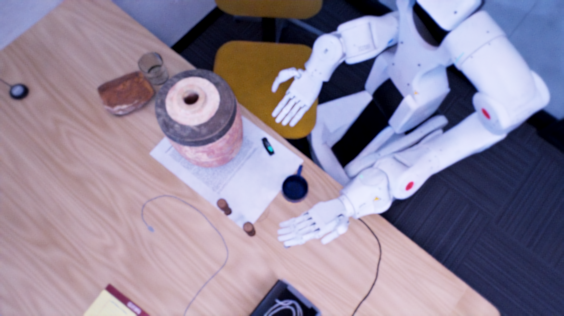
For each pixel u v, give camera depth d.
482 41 0.708
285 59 1.594
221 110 0.935
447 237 1.868
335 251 1.123
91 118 1.252
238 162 1.207
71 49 1.334
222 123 0.932
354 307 1.075
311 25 2.253
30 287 1.087
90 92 1.282
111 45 1.341
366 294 1.086
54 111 1.260
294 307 1.200
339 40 0.912
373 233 1.134
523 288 1.796
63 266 1.105
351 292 1.087
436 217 1.899
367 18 0.886
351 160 1.515
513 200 1.928
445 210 1.910
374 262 1.114
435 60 0.828
